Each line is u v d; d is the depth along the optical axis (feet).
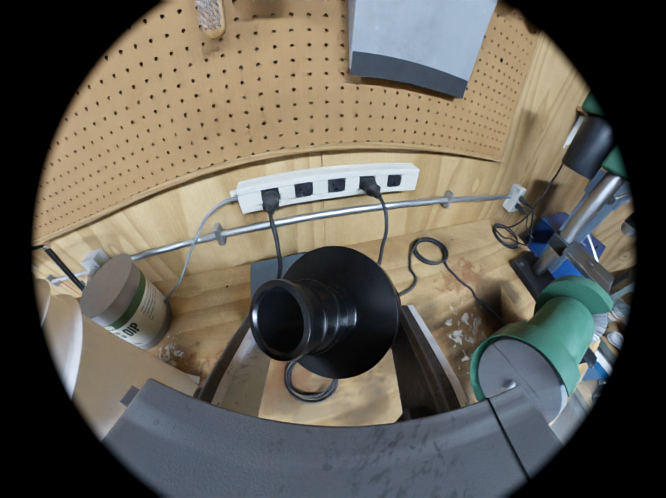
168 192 0.962
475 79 0.784
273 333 0.217
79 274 0.915
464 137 1.141
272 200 1.038
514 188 1.773
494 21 0.474
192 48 0.430
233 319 1.259
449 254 1.699
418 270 1.577
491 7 0.352
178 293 1.362
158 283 1.410
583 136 0.608
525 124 1.151
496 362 0.643
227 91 0.652
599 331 0.469
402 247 1.759
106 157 0.558
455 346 1.101
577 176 2.208
